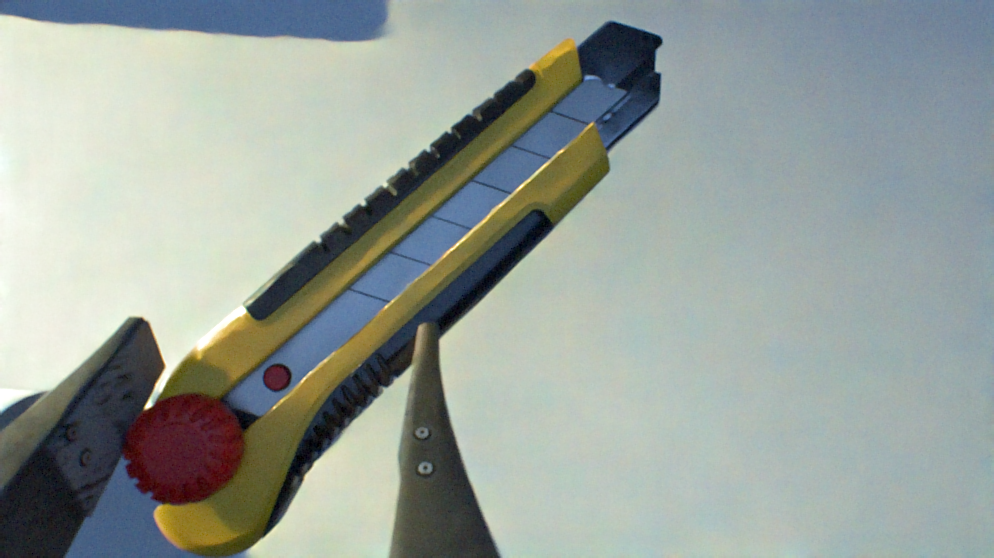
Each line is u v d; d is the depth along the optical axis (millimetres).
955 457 255
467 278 164
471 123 167
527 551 242
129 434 147
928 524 248
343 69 298
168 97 292
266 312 160
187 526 155
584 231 278
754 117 295
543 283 271
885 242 279
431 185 165
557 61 170
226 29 303
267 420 158
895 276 275
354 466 250
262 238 275
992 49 307
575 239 277
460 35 304
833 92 299
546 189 167
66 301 266
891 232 280
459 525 112
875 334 268
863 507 249
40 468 124
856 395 261
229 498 156
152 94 293
